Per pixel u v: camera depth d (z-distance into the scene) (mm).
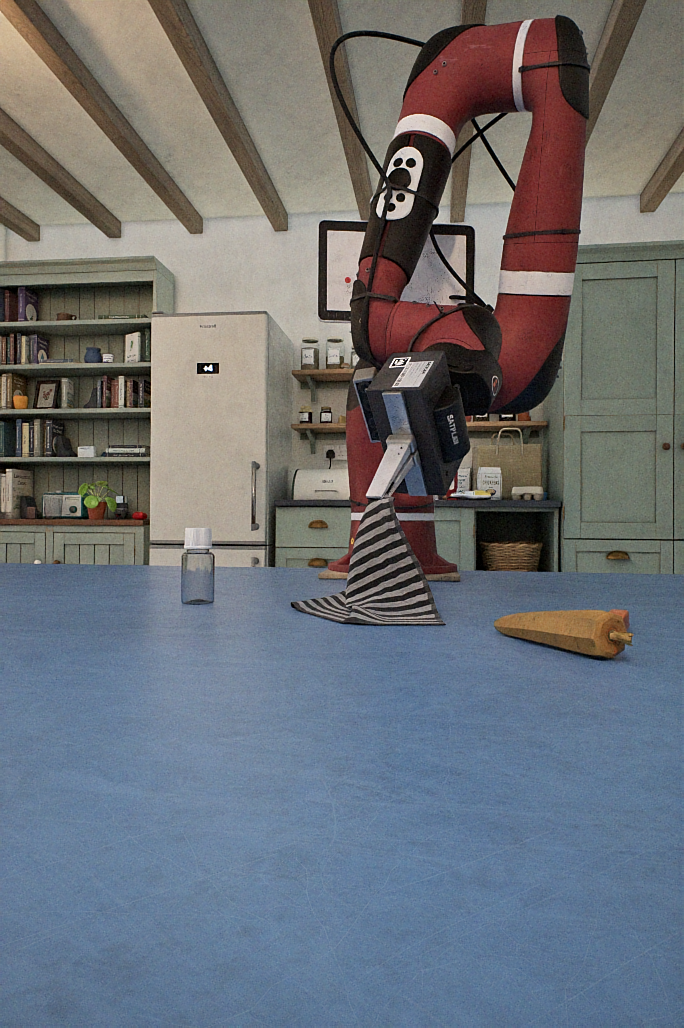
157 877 178
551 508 3303
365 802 225
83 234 4243
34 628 566
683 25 2527
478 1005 132
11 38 2619
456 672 414
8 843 196
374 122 3131
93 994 135
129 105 3023
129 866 183
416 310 876
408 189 911
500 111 968
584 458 3236
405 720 315
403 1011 131
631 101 2974
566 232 943
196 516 3433
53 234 4268
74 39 2617
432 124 934
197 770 252
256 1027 126
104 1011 130
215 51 2671
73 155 3445
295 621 611
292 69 2771
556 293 973
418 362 727
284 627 577
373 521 670
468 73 931
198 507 3432
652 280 3205
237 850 192
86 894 170
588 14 2470
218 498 3419
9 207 3975
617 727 308
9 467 4256
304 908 164
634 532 3196
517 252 969
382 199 926
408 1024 127
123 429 4170
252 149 3285
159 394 3464
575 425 3235
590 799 229
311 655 461
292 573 1130
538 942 152
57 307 4225
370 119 3108
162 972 141
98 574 1087
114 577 1036
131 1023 127
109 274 3931
